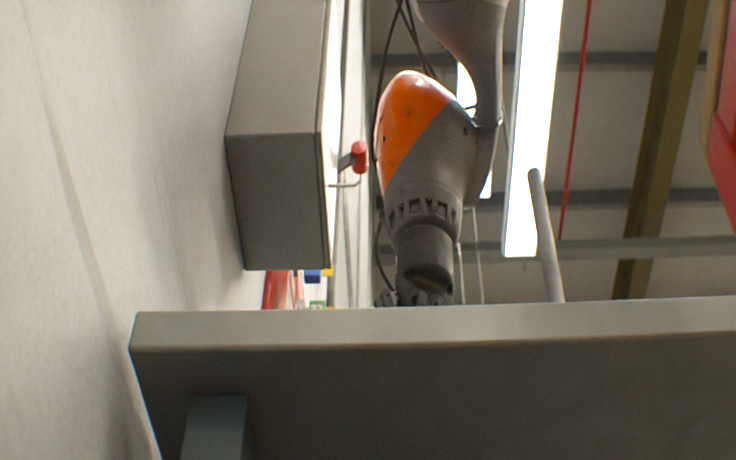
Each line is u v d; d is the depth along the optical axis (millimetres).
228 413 618
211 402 625
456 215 980
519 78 2714
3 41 426
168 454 678
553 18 2579
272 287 1335
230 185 1058
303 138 1017
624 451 676
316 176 1051
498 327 606
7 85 432
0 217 422
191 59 854
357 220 4624
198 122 885
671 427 658
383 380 620
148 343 605
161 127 740
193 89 863
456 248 8017
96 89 572
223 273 1006
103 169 586
